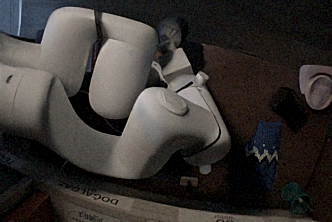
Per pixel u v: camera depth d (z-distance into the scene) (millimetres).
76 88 314
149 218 267
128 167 269
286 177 633
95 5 1278
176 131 218
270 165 614
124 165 272
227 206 697
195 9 1226
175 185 679
